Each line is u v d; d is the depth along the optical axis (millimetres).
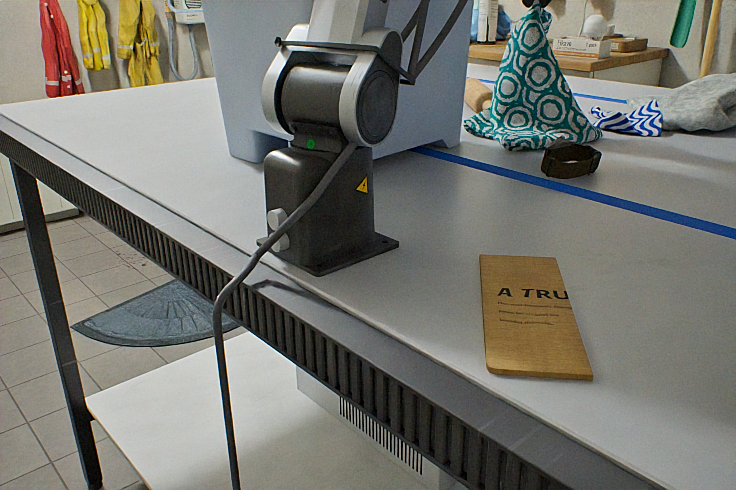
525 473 330
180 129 971
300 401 1412
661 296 469
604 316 443
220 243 576
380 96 492
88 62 3163
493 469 343
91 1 3094
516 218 615
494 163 785
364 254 533
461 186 706
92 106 1141
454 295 474
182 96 1218
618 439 329
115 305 2291
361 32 490
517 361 387
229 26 737
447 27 529
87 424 1422
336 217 518
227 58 761
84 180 753
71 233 2933
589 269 511
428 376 387
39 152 870
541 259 520
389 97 503
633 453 320
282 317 478
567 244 557
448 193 685
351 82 472
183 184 725
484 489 357
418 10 524
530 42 852
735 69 1811
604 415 347
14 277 2521
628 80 1849
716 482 301
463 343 414
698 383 372
